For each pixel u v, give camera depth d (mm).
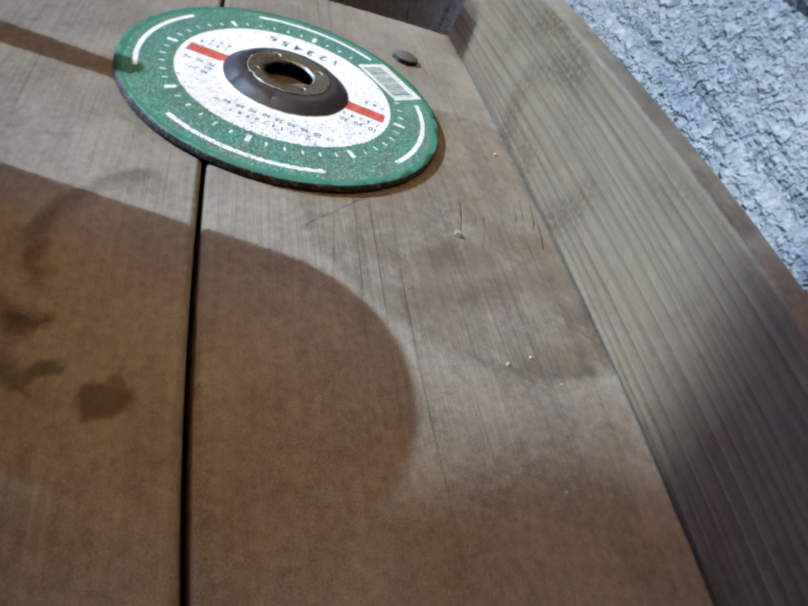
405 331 198
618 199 233
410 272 219
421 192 256
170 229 190
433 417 178
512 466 176
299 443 156
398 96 302
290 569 132
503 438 182
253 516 138
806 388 152
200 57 259
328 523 144
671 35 267
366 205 236
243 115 241
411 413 176
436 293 216
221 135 226
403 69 336
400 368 186
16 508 118
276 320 181
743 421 169
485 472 171
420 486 160
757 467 162
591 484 183
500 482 171
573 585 156
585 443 193
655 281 210
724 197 198
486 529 159
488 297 226
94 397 141
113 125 213
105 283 166
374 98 291
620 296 226
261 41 291
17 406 133
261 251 198
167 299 171
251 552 132
